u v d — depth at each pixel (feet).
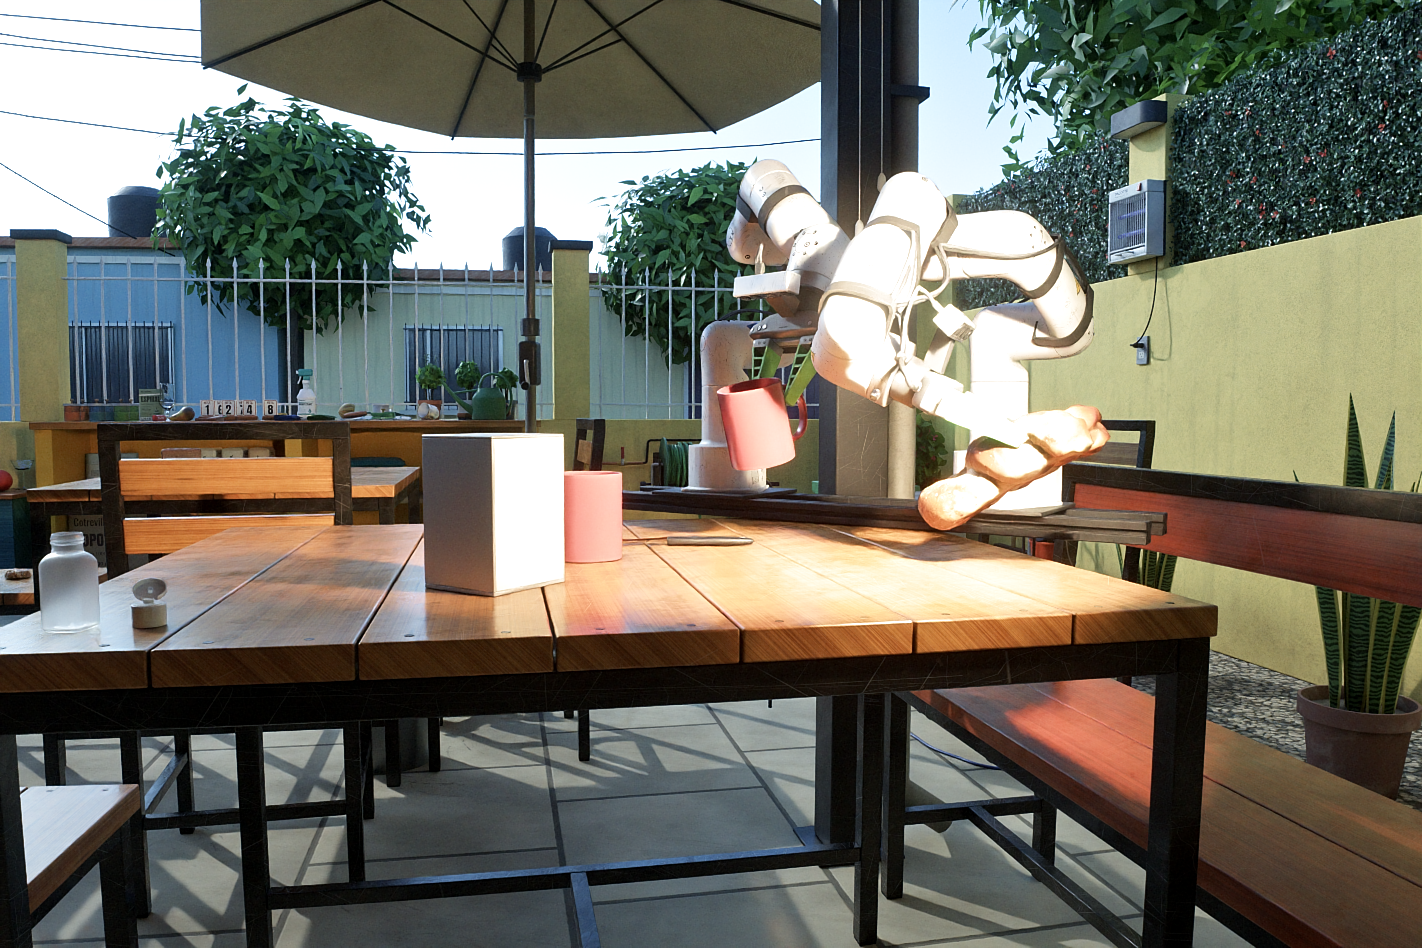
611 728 9.223
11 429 16.664
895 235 3.607
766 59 11.838
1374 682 7.264
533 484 3.080
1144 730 4.466
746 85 12.601
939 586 3.144
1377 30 9.624
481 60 12.887
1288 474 10.884
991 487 3.425
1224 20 18.641
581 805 7.389
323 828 6.915
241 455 16.475
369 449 17.552
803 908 5.827
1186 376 12.553
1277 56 16.373
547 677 2.457
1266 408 11.198
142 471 5.353
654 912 5.780
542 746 8.710
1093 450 3.319
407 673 2.376
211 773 7.941
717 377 5.373
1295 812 3.501
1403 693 9.411
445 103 13.637
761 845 6.700
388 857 6.474
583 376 18.523
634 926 5.617
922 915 5.730
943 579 3.277
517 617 2.660
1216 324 11.988
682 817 7.174
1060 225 15.520
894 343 3.582
